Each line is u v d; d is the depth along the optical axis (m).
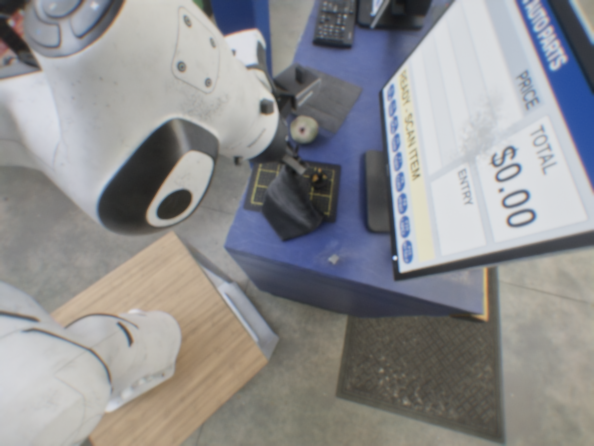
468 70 0.421
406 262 0.479
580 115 0.274
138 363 0.480
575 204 0.265
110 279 0.662
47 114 0.181
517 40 0.352
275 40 2.382
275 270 0.724
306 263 0.602
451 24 0.475
